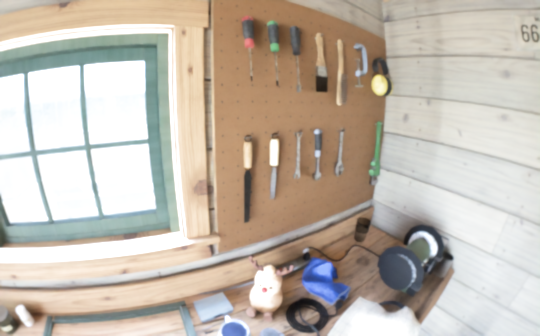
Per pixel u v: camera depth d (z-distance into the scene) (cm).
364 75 86.4
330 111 81.4
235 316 63.6
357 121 89.8
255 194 75.2
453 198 67.5
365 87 88.1
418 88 81.3
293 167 79.4
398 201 97.5
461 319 49.7
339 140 83.5
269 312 61.1
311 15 69.0
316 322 57.4
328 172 88.2
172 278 68.0
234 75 63.1
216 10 56.4
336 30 74.9
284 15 64.9
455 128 65.9
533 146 31.1
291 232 91.3
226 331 55.2
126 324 56.0
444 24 60.0
